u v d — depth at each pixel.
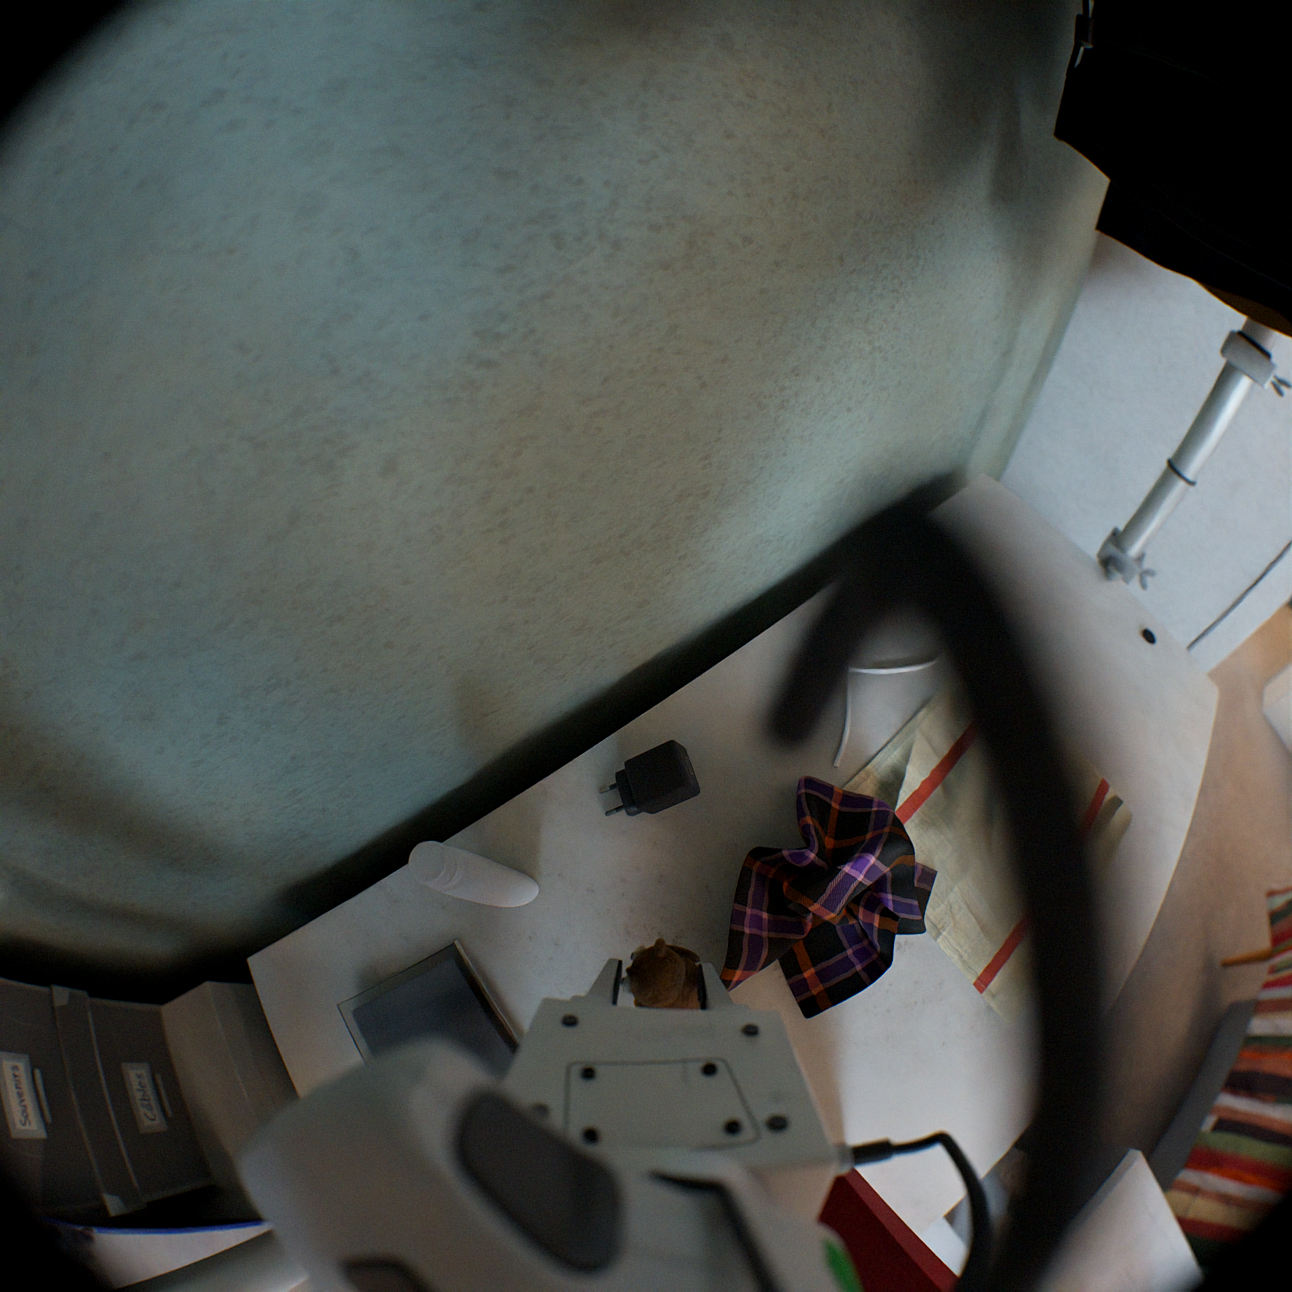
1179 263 0.142
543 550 0.280
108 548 0.110
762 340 0.257
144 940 0.234
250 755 0.227
